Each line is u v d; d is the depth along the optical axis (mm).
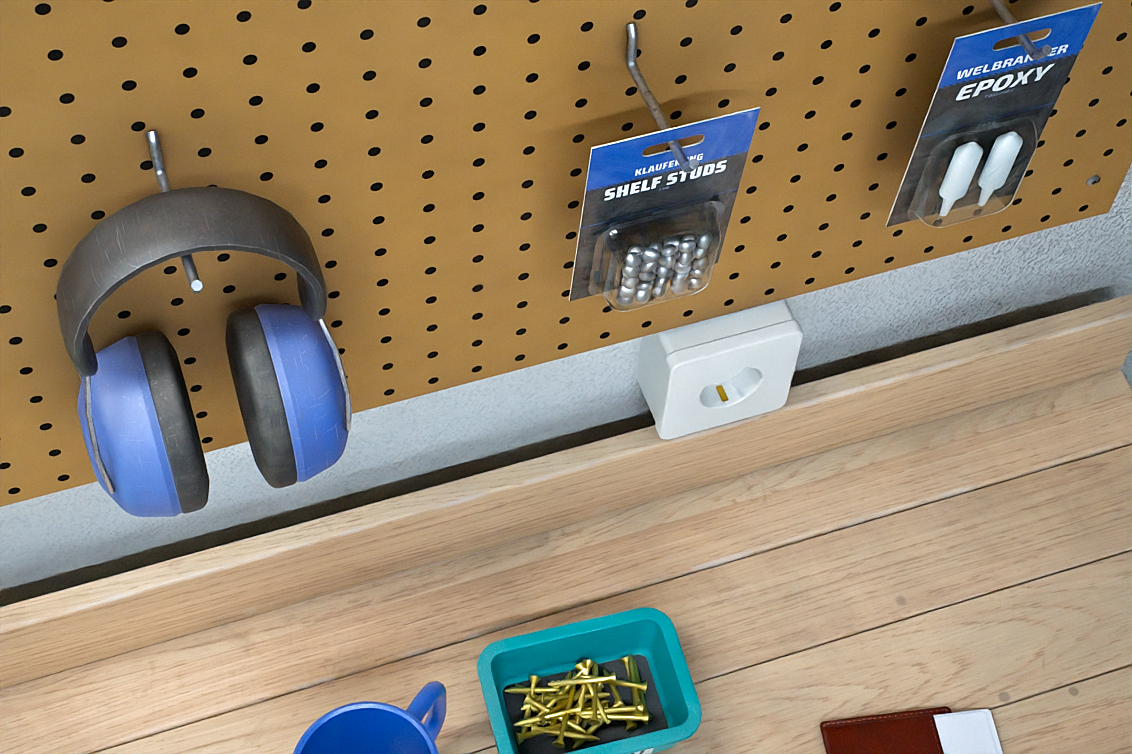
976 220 1106
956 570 1193
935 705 1141
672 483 1198
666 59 890
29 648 1091
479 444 1169
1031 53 883
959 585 1187
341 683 1131
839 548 1197
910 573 1190
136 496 879
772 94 940
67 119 791
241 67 800
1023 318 1278
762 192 1007
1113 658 1164
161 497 881
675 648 1110
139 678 1127
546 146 913
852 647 1160
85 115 793
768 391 1142
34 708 1114
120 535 1114
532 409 1157
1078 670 1159
